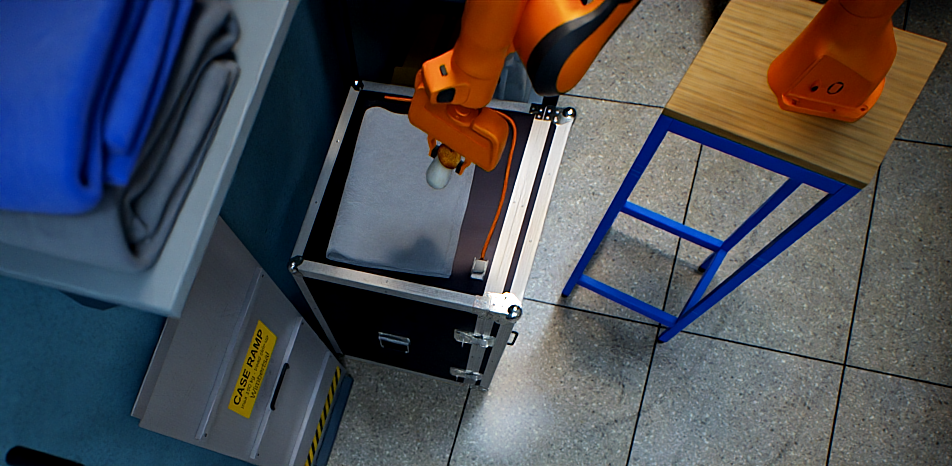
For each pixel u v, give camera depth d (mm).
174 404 904
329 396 1618
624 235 1679
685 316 1411
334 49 1202
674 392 1567
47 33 343
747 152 906
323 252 1075
